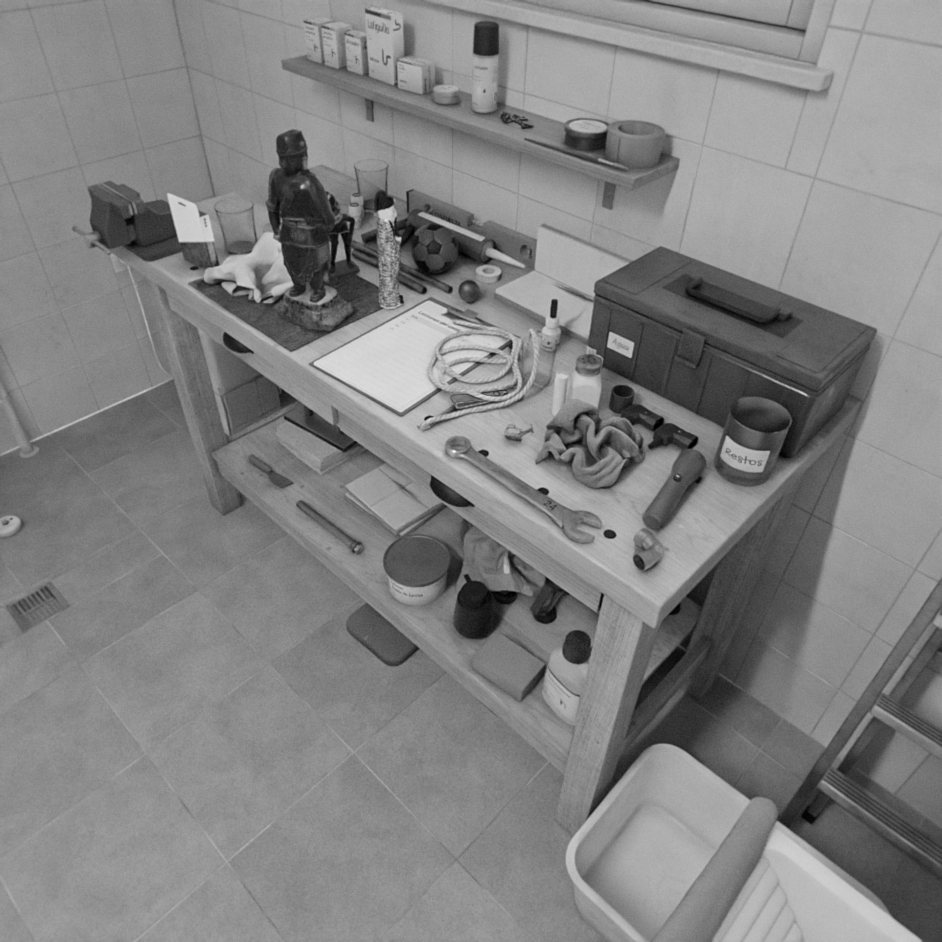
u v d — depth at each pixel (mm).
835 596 1519
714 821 1523
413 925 1454
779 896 744
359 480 1978
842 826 1612
